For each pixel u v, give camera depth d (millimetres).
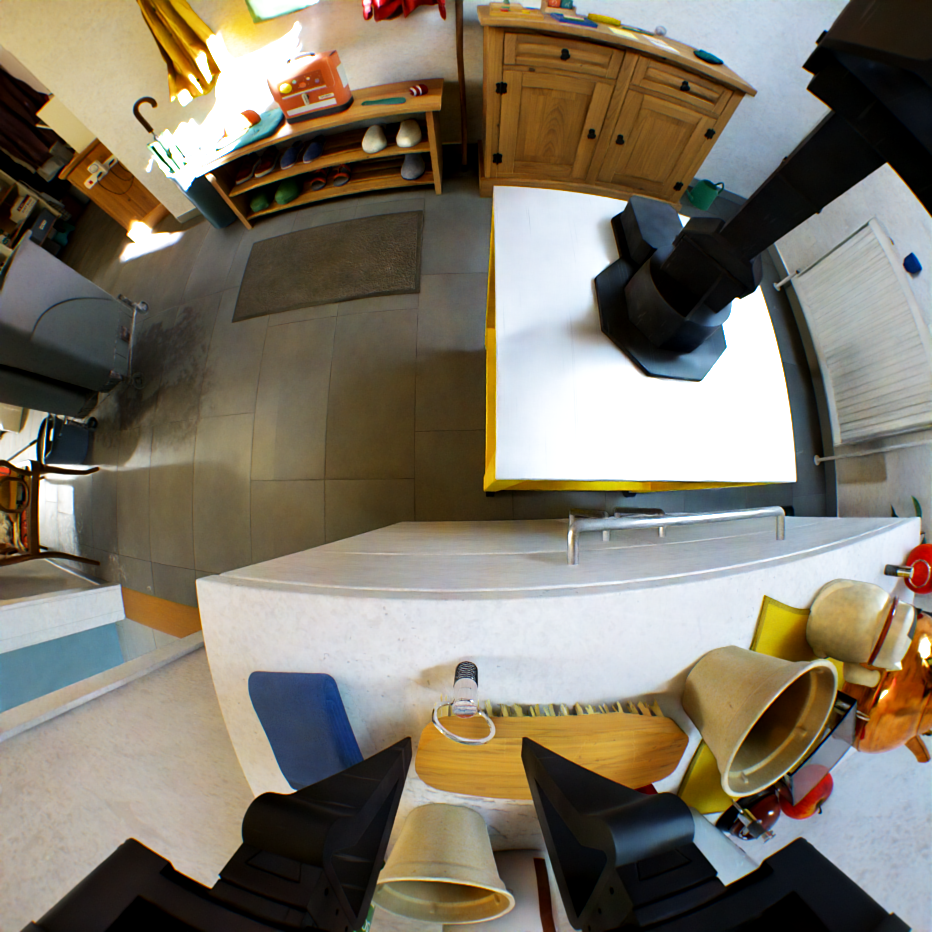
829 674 98
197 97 457
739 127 640
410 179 1057
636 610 186
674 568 230
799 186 97
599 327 400
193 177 773
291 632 187
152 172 723
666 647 183
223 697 182
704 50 332
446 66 655
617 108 619
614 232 411
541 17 306
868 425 684
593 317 402
